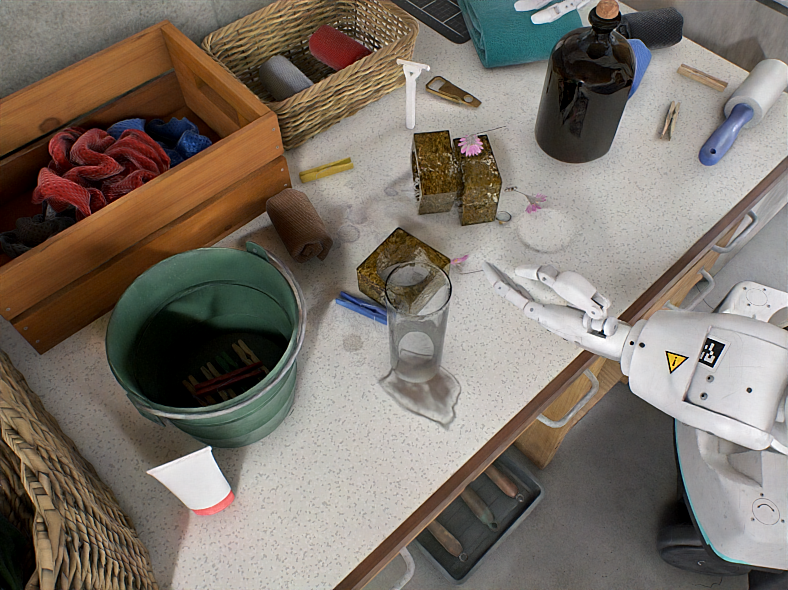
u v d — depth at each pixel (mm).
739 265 1920
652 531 1529
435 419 738
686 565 1441
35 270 699
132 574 578
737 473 1240
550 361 775
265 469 709
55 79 830
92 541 499
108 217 720
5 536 635
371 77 945
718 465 1266
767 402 537
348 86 929
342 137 968
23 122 837
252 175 840
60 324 772
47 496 443
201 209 811
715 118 986
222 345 772
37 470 453
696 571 1459
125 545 600
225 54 966
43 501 439
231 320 765
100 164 810
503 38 1016
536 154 949
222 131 932
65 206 775
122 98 919
